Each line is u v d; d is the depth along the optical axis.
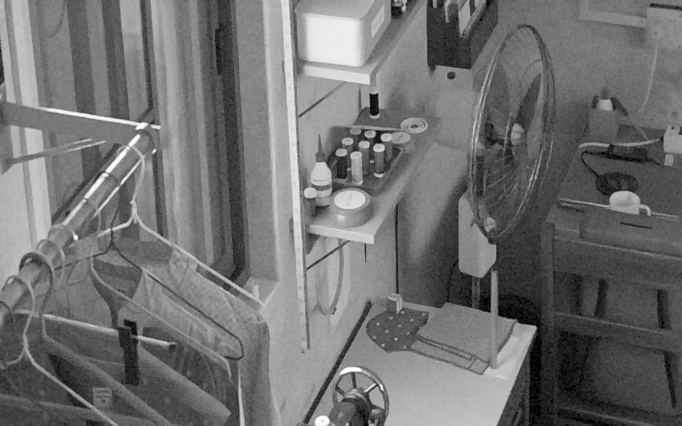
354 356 4.184
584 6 4.914
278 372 3.824
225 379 2.382
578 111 5.049
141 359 2.326
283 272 3.791
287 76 3.614
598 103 4.909
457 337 4.204
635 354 4.404
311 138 3.874
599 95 5.008
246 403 2.565
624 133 4.943
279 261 3.761
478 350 4.160
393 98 4.419
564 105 5.058
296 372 3.934
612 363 4.439
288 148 3.744
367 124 4.127
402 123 4.116
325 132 3.958
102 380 2.272
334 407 3.490
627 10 4.886
